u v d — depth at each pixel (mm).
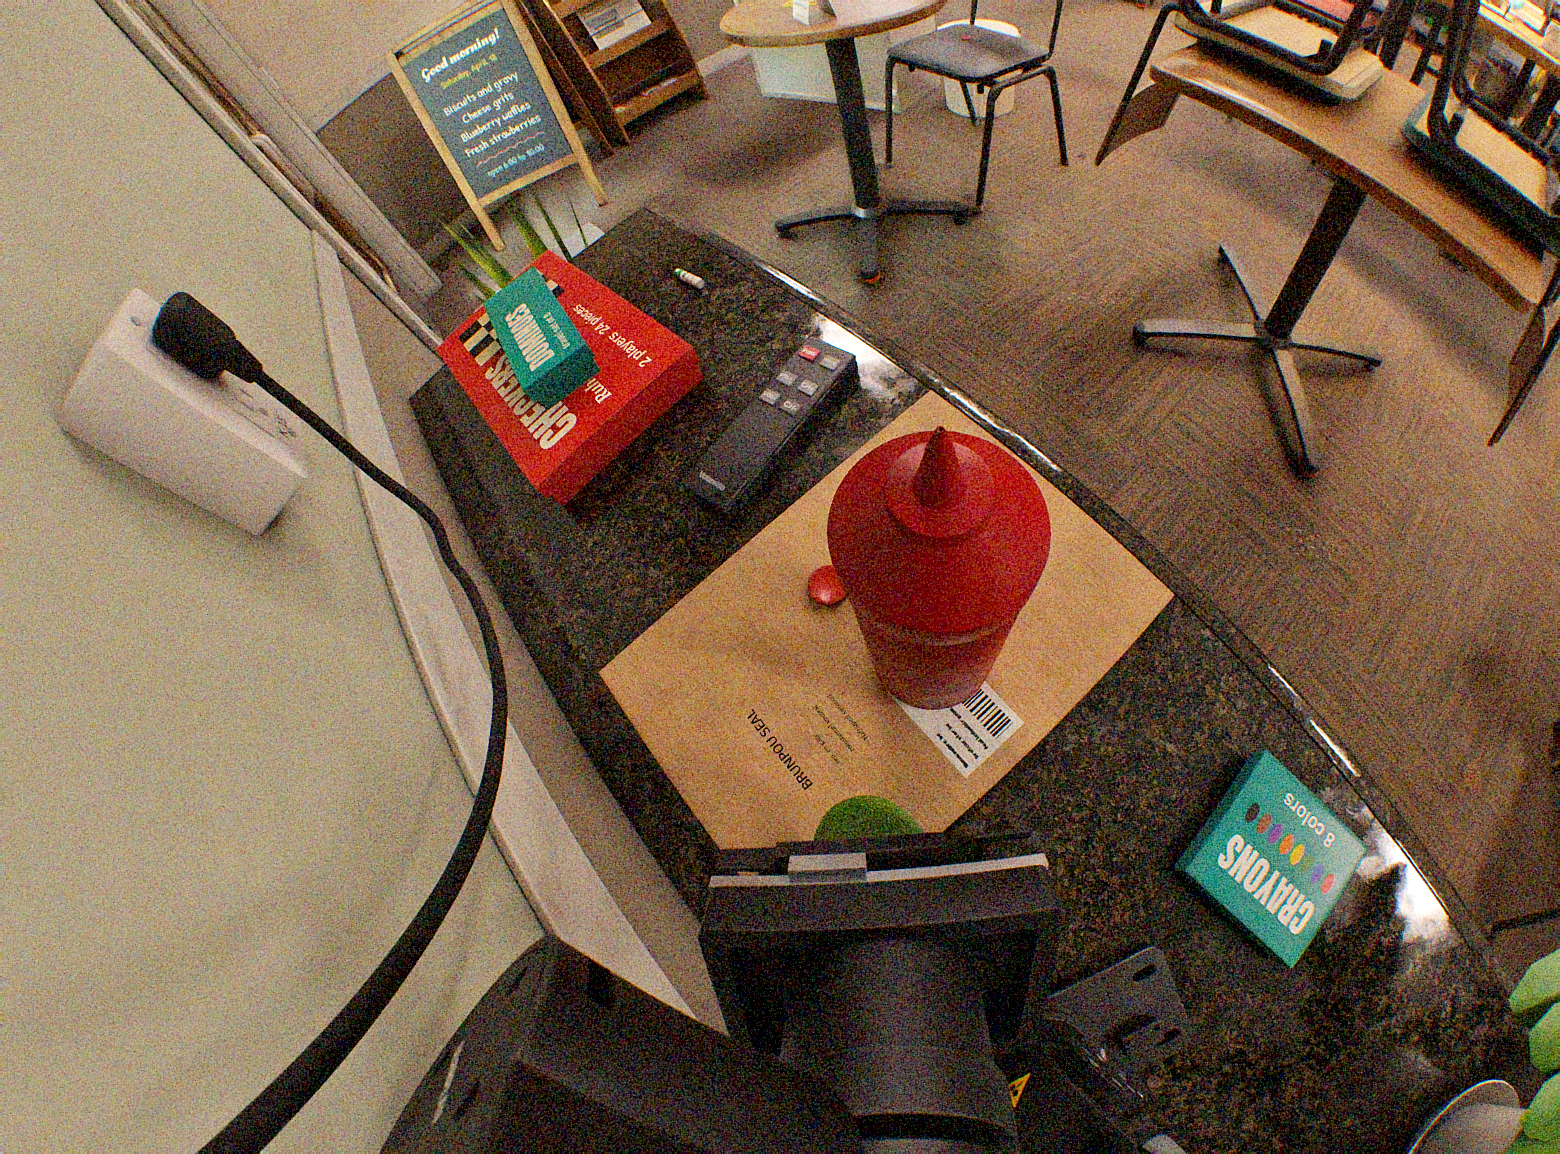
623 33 1947
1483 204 403
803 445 447
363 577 289
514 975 82
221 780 126
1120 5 2068
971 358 1383
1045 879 141
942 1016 112
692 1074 64
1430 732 796
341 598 255
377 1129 90
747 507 440
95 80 177
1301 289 941
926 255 1548
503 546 488
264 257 416
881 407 443
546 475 448
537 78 1590
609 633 431
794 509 425
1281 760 286
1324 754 278
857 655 377
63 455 114
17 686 71
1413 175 452
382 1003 85
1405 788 783
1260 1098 211
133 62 256
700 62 2351
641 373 461
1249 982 245
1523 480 846
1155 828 297
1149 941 274
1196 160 1485
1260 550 1045
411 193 2036
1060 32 1995
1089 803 314
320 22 1205
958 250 1529
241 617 177
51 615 91
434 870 189
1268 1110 206
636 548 451
